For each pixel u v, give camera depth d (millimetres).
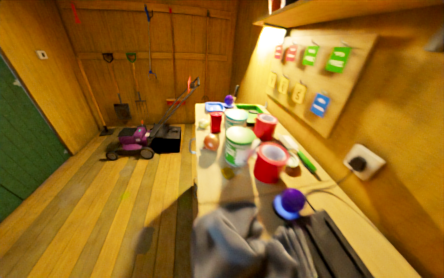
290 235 278
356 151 405
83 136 1674
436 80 239
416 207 274
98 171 1383
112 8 1341
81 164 1424
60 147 1351
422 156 267
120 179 1345
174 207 1188
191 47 1812
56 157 1297
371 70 367
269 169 434
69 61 1424
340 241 267
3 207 834
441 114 236
